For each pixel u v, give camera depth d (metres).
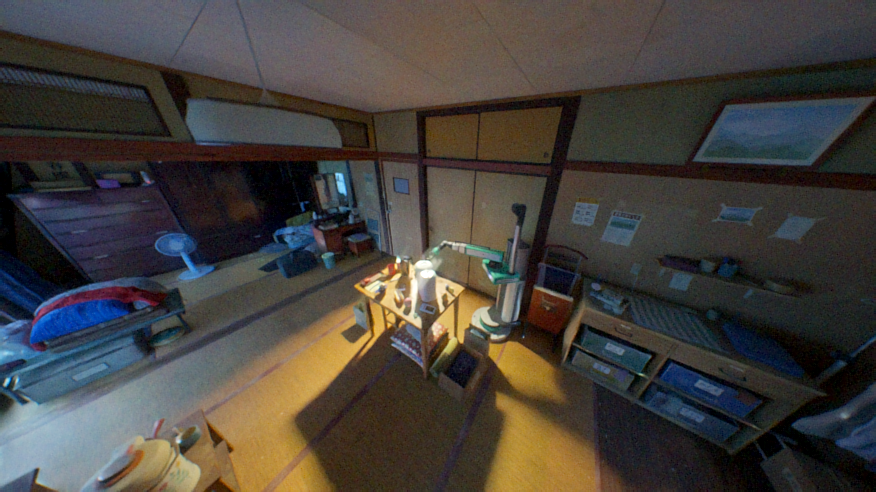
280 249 3.804
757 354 1.163
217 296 2.562
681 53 0.961
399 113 2.562
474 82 1.468
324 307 2.463
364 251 3.872
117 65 1.298
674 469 1.282
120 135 1.362
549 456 1.315
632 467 1.282
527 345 2.084
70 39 1.097
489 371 1.815
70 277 2.583
